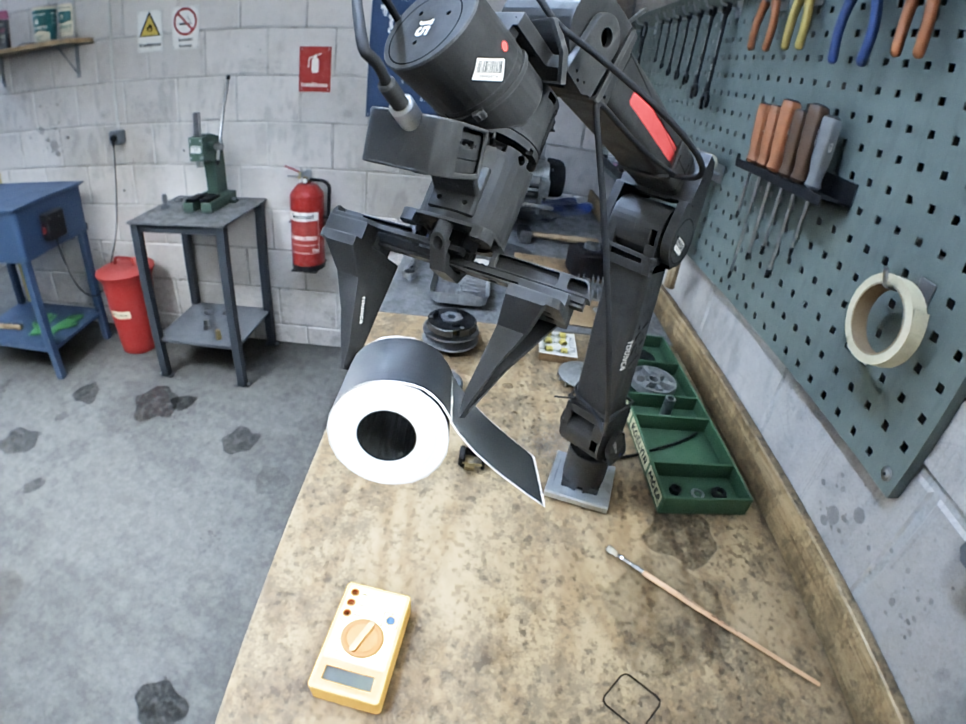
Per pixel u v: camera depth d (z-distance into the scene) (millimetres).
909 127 455
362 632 451
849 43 521
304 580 524
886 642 422
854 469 532
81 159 2058
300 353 2570
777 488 663
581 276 1387
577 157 2127
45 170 2074
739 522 676
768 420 751
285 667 434
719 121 930
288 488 1791
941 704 329
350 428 262
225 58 1864
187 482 1721
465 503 660
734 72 859
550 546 614
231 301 2022
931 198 410
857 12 496
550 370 969
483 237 263
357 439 265
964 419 379
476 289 1213
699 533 652
